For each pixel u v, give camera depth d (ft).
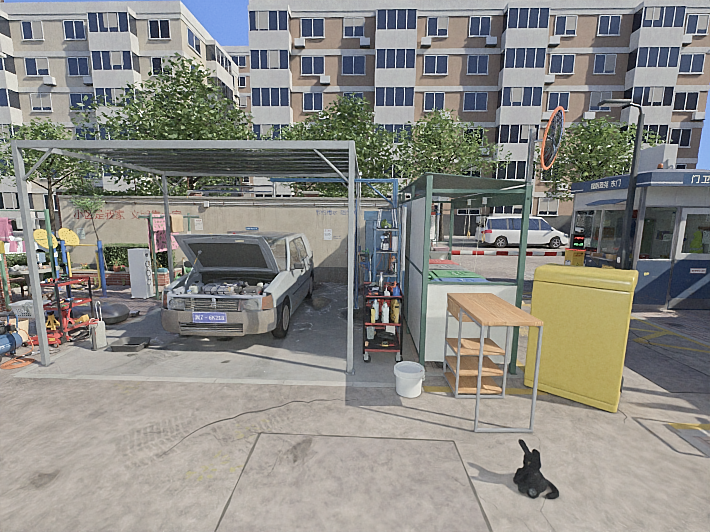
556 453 8.821
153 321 19.163
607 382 10.644
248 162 16.404
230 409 10.655
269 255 16.214
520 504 7.253
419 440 9.272
